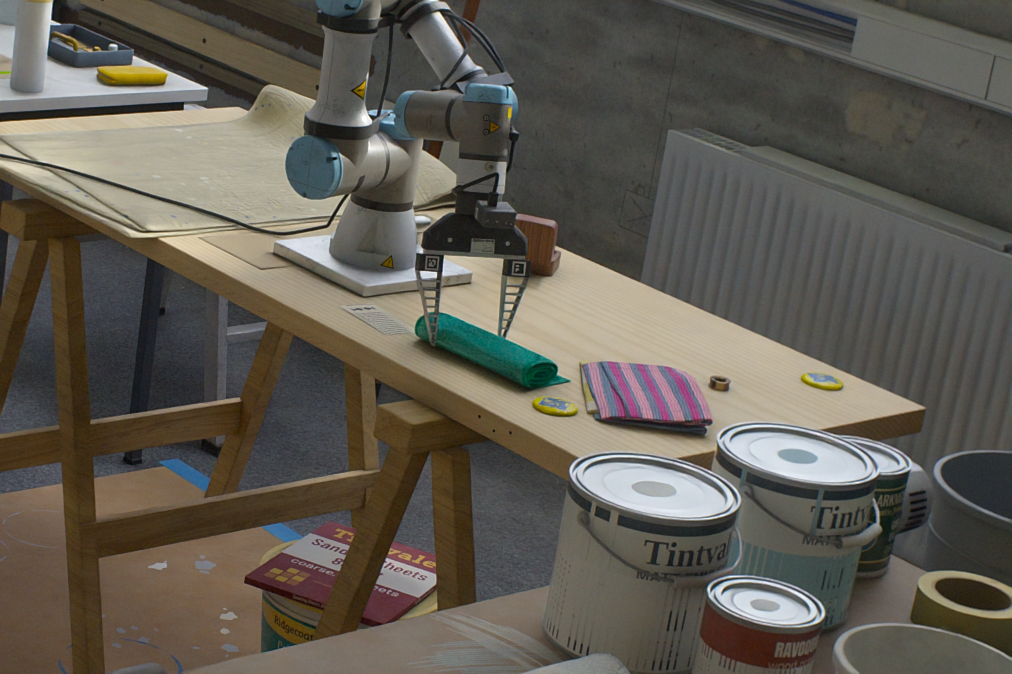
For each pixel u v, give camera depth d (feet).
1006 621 8.028
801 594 7.332
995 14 14.264
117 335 17.799
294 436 16.363
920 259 14.419
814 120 15.357
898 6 14.781
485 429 10.071
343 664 7.378
